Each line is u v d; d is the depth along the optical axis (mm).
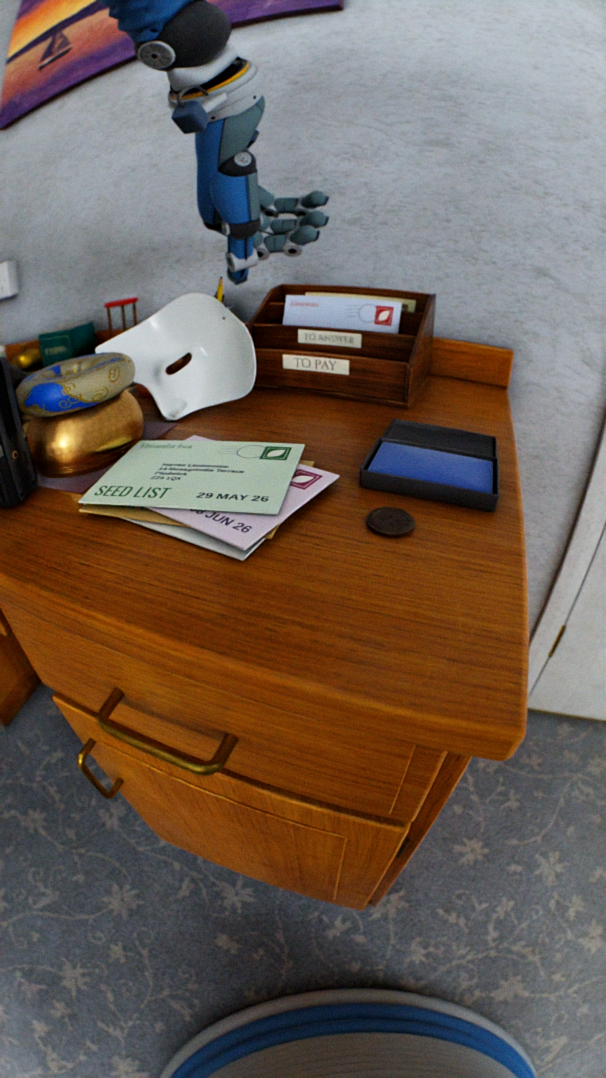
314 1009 403
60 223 662
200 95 231
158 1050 389
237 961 573
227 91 232
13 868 640
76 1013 413
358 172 511
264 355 548
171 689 294
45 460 372
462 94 382
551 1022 412
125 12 116
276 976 553
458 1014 408
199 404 493
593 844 721
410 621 252
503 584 277
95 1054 345
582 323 542
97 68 403
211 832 506
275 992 526
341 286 588
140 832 774
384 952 594
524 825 788
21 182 606
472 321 603
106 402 386
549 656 903
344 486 370
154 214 623
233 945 600
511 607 260
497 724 197
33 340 839
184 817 504
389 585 276
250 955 586
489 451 429
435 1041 307
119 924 600
